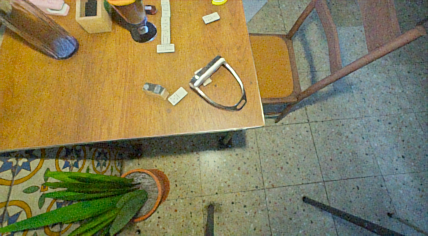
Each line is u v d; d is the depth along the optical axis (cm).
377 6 48.0
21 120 42.7
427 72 137.1
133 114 44.0
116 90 45.7
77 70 47.0
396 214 107.4
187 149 114.6
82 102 44.5
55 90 45.2
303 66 135.5
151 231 100.5
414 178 113.9
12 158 52.2
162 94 42.7
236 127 43.9
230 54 50.0
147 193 85.9
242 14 54.3
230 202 106.3
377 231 59.6
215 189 108.1
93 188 49.7
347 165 114.8
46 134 41.9
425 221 106.9
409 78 135.2
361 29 147.6
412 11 154.4
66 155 70.2
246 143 117.0
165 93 44.2
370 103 128.2
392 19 43.7
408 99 130.0
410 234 104.6
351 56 139.6
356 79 133.7
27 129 42.1
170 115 44.3
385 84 133.1
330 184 111.0
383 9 46.1
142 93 45.7
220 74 48.0
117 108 44.3
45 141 41.5
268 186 109.6
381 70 136.6
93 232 58.0
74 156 74.1
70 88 45.5
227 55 49.8
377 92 131.0
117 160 107.0
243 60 49.5
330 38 63.0
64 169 68.8
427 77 135.8
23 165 54.9
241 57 49.8
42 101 44.2
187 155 113.5
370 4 50.2
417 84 133.8
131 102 44.9
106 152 96.6
